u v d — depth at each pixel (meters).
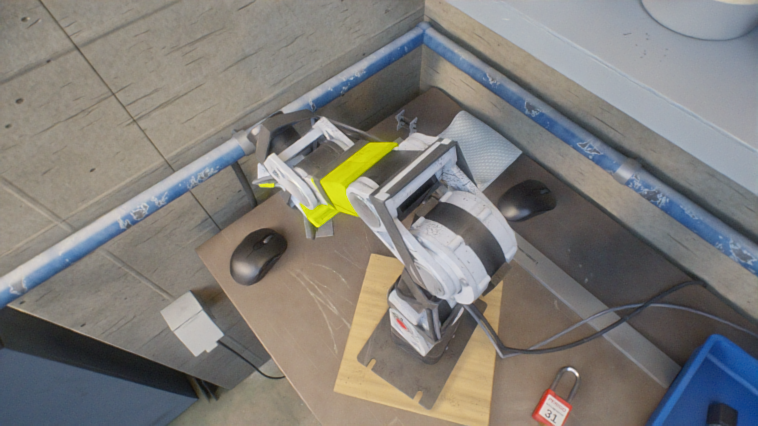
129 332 0.851
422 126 0.860
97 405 0.999
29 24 0.418
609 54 0.318
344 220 0.751
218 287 0.967
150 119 0.575
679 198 0.594
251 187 0.815
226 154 0.650
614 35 0.329
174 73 0.556
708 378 0.606
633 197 0.703
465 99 0.890
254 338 1.293
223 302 1.026
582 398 0.599
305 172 0.448
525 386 0.608
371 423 0.586
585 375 0.614
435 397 0.583
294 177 0.445
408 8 0.786
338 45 0.726
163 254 0.769
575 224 0.740
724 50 0.318
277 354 0.635
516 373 0.617
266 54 0.636
